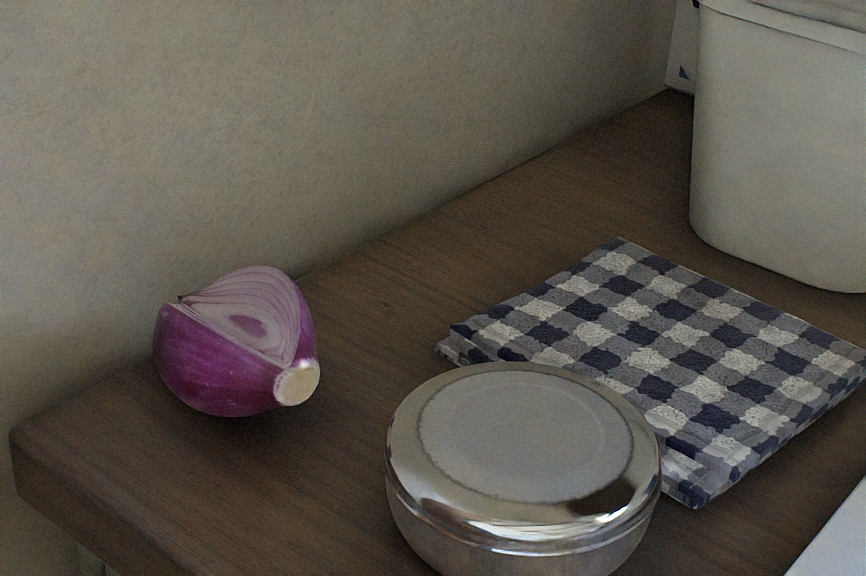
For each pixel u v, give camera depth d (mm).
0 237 583
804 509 579
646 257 717
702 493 567
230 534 549
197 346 568
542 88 867
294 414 616
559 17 850
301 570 534
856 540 537
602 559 506
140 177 631
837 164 684
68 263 618
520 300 678
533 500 498
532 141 882
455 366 654
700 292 692
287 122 694
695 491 568
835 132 677
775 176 710
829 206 699
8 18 543
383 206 785
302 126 704
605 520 496
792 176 704
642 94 966
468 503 497
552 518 493
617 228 775
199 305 613
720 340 657
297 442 600
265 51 662
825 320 705
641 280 699
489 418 536
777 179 711
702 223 758
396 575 534
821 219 705
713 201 744
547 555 493
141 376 635
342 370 647
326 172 734
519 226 771
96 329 648
